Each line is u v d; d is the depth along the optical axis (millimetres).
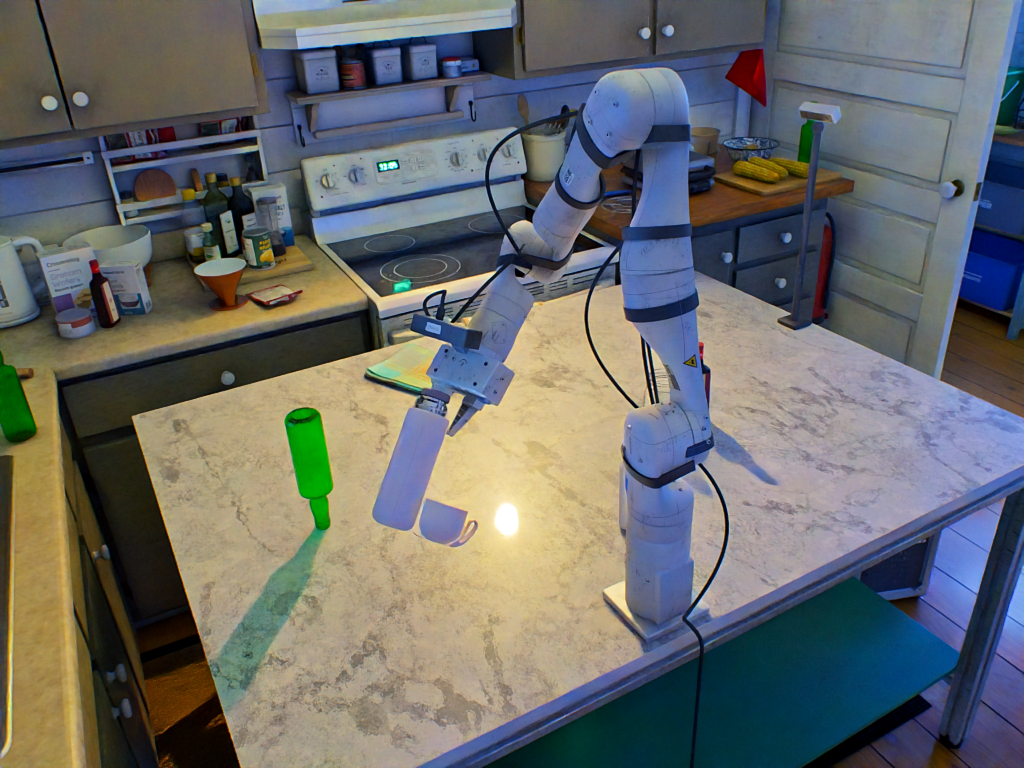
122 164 2395
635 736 1799
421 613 1271
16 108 2019
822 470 1548
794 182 2763
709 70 3289
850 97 2988
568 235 1178
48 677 1133
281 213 2567
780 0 3168
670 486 1149
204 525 1486
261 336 2223
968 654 1877
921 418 1689
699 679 1212
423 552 1395
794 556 1344
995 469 1525
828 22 2987
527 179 3003
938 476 1514
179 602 2414
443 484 1564
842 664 1944
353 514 1495
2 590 1288
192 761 2061
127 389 2095
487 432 1718
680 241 1023
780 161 2860
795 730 1792
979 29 2477
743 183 2779
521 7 2516
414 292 2275
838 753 1999
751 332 2072
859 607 2101
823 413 1723
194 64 2160
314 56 2480
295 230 2764
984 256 3874
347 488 1567
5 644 1185
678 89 987
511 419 1759
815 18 3036
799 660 1961
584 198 1102
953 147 2652
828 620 2067
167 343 2082
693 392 1084
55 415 1788
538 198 2891
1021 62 3803
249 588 1336
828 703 1849
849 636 2018
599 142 1008
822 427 1677
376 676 1166
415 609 1279
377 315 2244
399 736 1077
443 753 1053
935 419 1683
